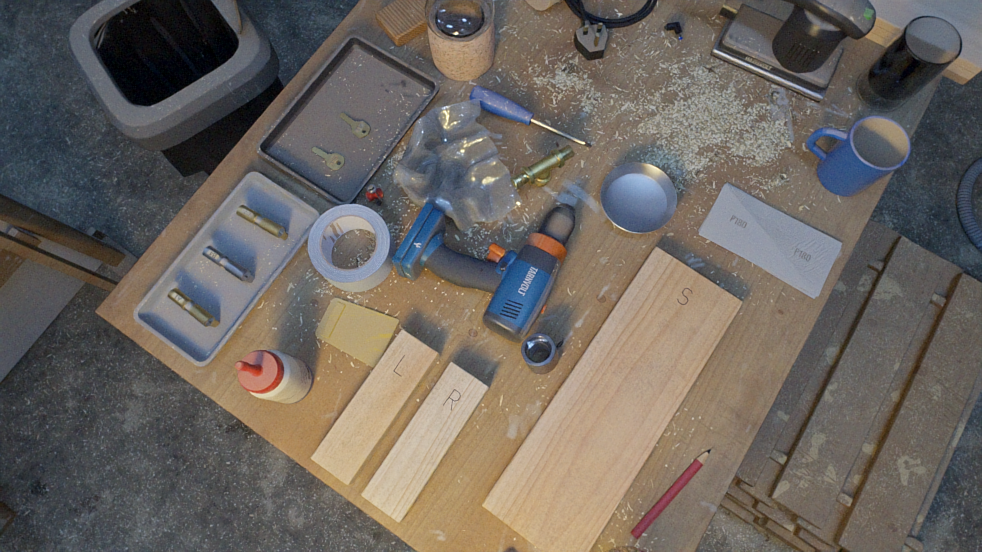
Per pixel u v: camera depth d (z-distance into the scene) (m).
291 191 0.891
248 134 0.918
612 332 0.806
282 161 0.900
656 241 0.863
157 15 1.435
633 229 0.858
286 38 2.001
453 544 0.757
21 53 1.998
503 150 0.906
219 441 1.647
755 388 0.805
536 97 0.930
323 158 0.902
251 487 1.613
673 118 0.916
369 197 0.842
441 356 0.822
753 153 0.899
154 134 1.276
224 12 1.318
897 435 1.362
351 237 0.870
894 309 1.442
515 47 0.955
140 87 1.488
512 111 0.896
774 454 1.373
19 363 1.712
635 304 0.816
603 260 0.857
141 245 1.806
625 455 0.763
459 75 0.922
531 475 0.757
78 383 1.694
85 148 1.897
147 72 1.489
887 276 1.464
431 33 0.869
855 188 0.848
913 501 1.323
